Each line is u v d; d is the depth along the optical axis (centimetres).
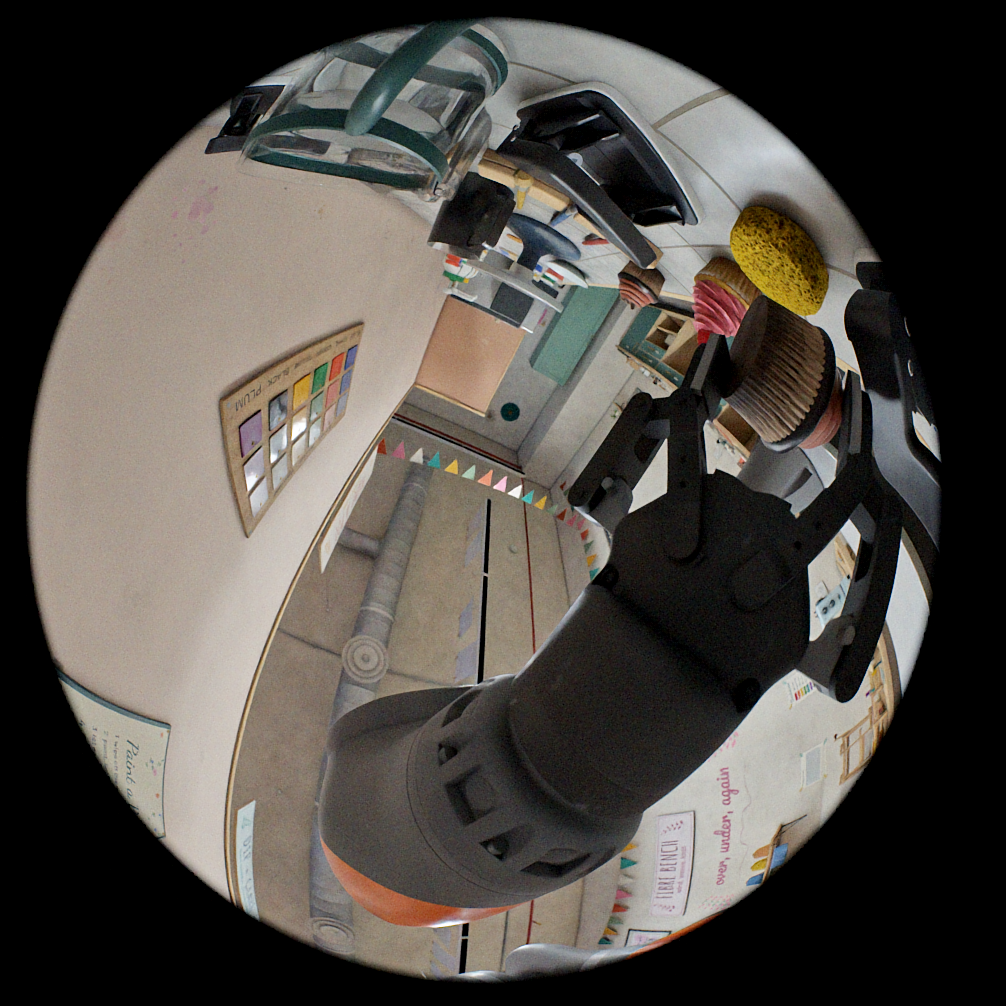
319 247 35.3
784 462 35.6
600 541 354.3
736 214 6.0
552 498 526.1
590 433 466.3
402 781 6.9
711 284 13.0
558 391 482.3
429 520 360.6
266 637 75.4
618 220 9.9
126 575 14.5
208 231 11.1
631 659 5.3
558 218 23.2
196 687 30.6
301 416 62.0
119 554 13.2
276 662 171.2
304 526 96.6
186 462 26.6
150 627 19.0
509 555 382.3
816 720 44.7
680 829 80.1
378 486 358.5
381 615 213.1
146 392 14.4
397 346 136.7
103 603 8.8
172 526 25.4
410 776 6.8
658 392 321.3
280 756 120.8
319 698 171.5
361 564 275.8
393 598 232.0
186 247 9.5
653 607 7.5
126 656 11.4
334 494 128.2
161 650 21.0
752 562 5.1
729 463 197.4
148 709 12.7
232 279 20.6
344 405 92.4
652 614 7.3
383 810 6.3
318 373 61.6
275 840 61.4
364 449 162.1
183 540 28.8
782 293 6.7
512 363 475.5
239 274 21.4
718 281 12.2
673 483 8.0
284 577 86.2
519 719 6.8
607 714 5.1
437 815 5.2
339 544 277.8
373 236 51.1
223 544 42.7
